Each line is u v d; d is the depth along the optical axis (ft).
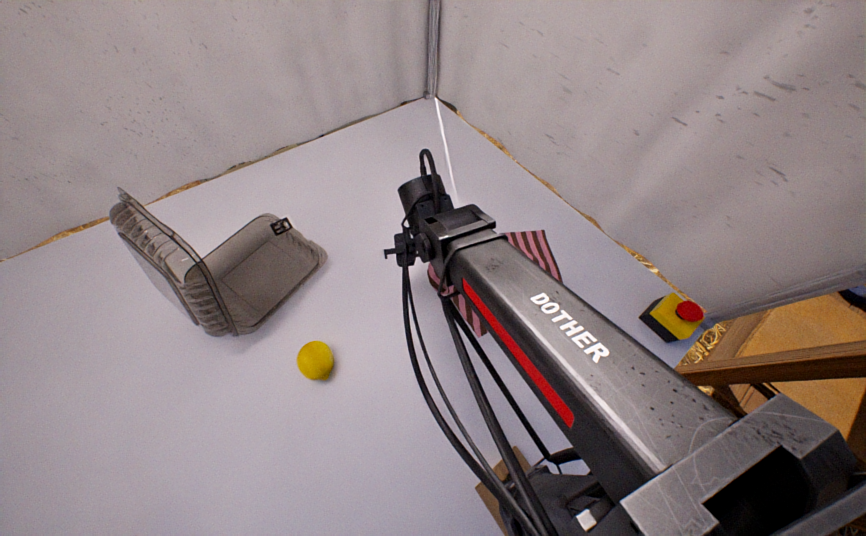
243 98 2.136
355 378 1.635
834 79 1.079
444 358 1.711
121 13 1.519
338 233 2.154
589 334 0.472
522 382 1.658
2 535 1.251
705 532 0.262
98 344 1.677
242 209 2.237
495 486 0.644
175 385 1.581
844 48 1.024
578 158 2.137
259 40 1.938
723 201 1.571
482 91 2.575
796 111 1.191
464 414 1.561
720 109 1.372
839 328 3.397
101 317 1.760
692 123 1.498
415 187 1.077
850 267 1.299
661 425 0.349
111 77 1.655
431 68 2.854
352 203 2.312
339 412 1.544
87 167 1.855
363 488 1.381
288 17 1.937
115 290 1.853
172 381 1.591
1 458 1.388
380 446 1.471
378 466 1.428
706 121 1.437
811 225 1.330
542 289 0.578
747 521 0.387
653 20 1.419
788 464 0.360
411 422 1.532
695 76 1.387
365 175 2.482
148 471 1.384
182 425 1.486
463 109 2.919
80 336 1.697
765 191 1.410
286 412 1.534
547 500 0.720
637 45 1.522
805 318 3.445
